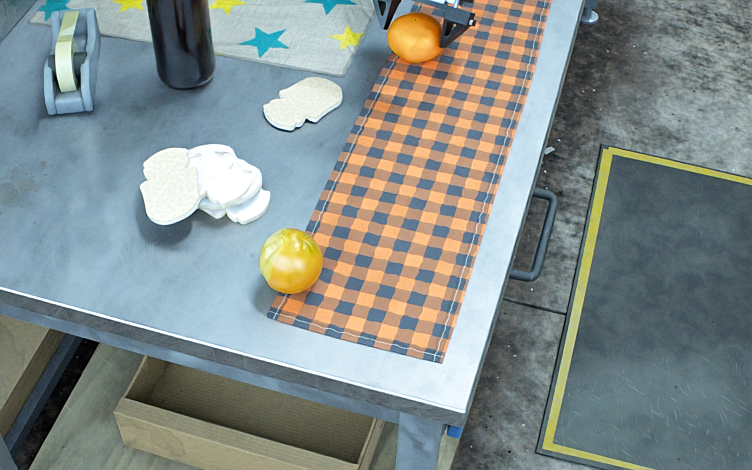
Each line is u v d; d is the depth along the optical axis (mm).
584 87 2658
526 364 2127
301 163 1215
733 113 2586
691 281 2236
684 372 2089
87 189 1203
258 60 1336
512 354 2144
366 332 1059
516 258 2304
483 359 1044
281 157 1222
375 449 1726
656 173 2446
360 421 1769
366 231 1144
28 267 1132
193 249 1138
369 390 1022
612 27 2818
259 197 1171
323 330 1063
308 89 1282
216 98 1293
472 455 2000
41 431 2069
